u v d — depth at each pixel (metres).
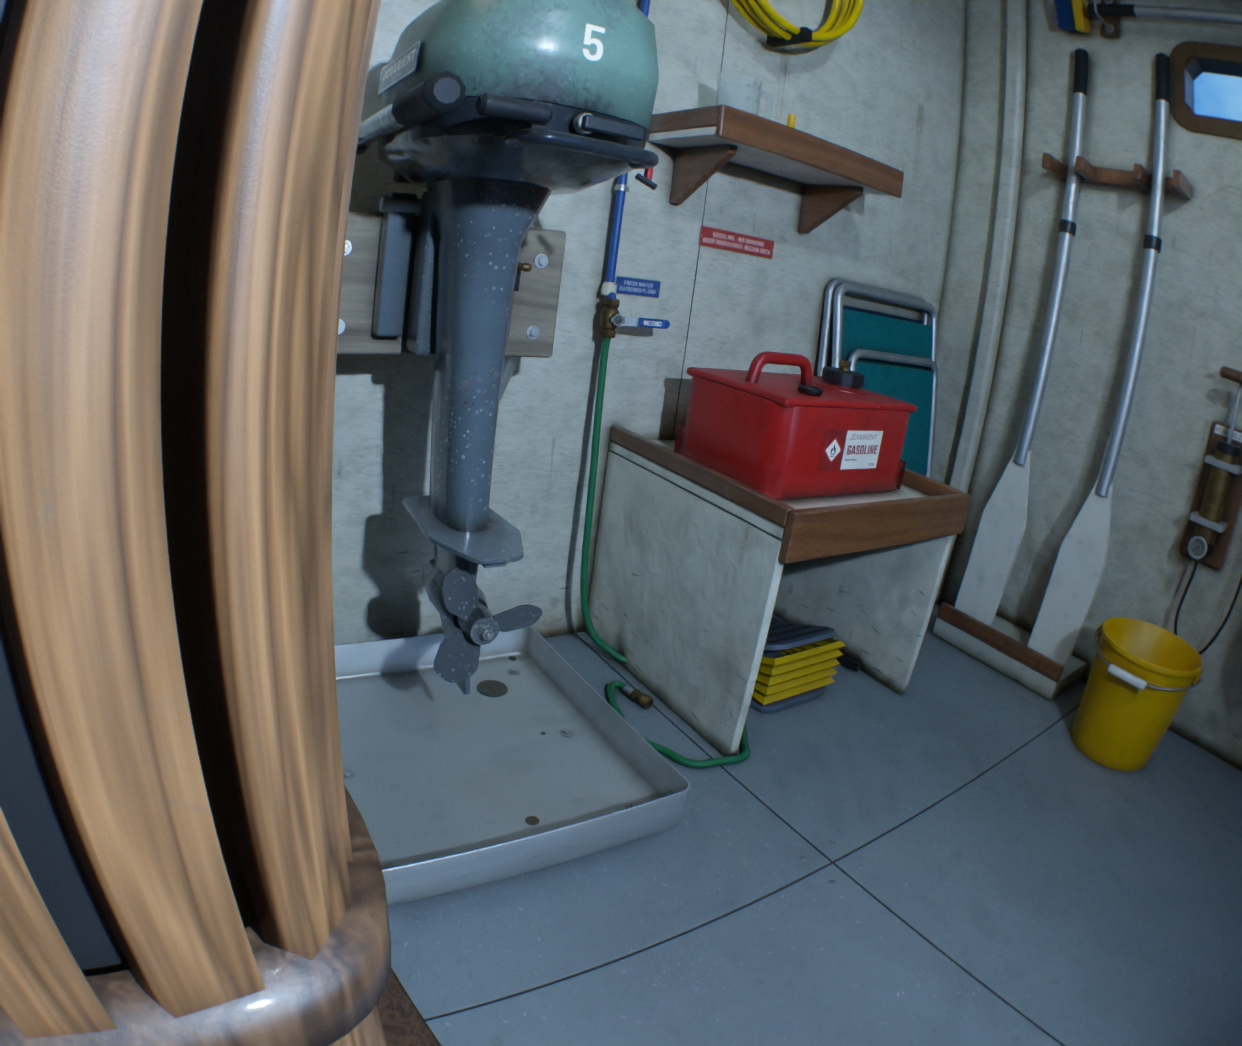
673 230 1.386
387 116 0.663
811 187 1.486
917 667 1.577
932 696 1.454
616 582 1.474
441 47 0.665
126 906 0.098
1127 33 1.202
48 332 0.073
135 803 0.097
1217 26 0.976
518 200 0.835
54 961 0.089
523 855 0.846
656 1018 0.691
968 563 1.722
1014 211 1.605
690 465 1.256
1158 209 1.219
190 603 0.126
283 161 0.093
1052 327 1.499
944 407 1.900
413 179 0.870
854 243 1.638
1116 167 1.341
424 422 1.266
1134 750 1.147
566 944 0.793
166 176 0.077
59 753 0.087
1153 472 1.372
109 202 0.073
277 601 0.115
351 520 1.254
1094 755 1.209
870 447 1.287
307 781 0.132
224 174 0.089
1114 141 1.327
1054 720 1.366
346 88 0.102
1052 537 1.628
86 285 0.075
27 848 0.103
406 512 1.303
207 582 0.108
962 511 1.306
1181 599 1.266
